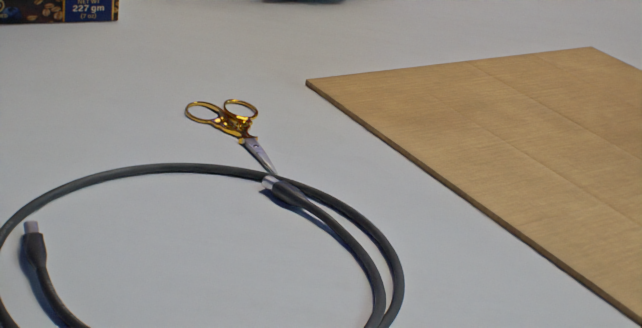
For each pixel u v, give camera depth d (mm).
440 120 626
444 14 859
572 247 498
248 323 407
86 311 398
